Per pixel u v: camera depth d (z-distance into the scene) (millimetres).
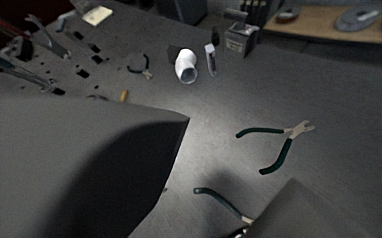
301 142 205
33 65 578
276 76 268
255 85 271
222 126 249
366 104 209
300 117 221
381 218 158
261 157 208
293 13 1158
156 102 321
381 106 204
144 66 402
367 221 159
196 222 192
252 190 192
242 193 194
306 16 1177
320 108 220
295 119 222
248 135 229
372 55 1106
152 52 425
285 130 212
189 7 1702
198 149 240
